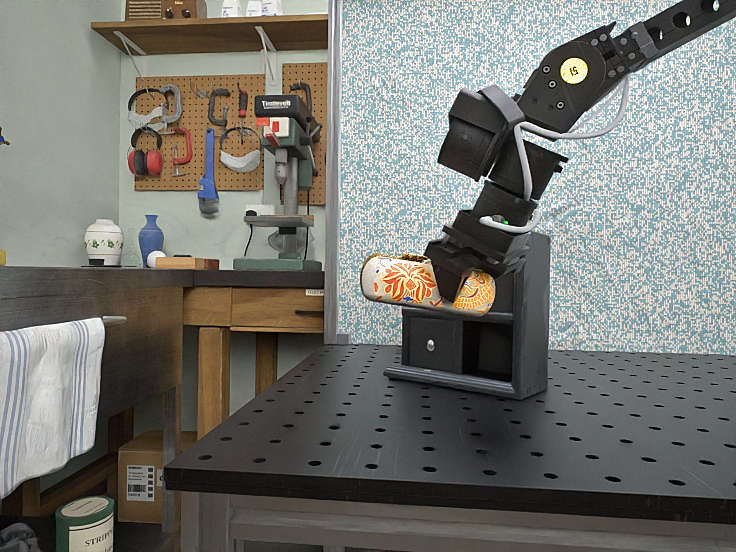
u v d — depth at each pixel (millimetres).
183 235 2090
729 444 528
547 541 424
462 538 430
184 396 2091
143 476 1811
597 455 490
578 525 421
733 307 1134
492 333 804
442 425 579
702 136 1140
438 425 578
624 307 1158
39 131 1667
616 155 1159
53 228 1738
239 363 2068
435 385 783
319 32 1883
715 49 1137
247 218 1609
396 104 1210
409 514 435
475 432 555
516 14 1181
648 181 1152
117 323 962
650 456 489
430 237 1202
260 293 1433
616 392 753
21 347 712
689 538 421
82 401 846
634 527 416
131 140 2011
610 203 1161
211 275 1422
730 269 1135
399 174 1210
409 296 540
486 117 497
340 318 1224
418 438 532
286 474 435
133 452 1812
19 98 1582
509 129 472
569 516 421
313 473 437
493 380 729
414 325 824
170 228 2096
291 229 1784
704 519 401
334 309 1196
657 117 1150
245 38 1940
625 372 908
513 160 494
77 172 1857
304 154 1789
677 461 477
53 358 769
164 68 2097
